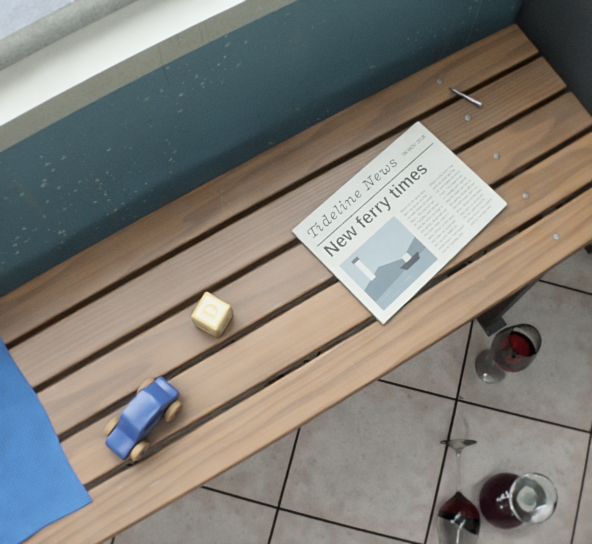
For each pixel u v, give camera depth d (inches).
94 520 39.07
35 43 34.17
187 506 56.28
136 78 36.53
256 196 45.34
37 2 33.18
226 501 56.47
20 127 34.50
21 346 42.10
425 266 43.78
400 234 44.40
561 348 60.74
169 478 39.91
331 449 57.90
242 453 40.43
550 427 58.61
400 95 47.81
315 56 44.39
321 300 43.31
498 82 48.31
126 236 44.39
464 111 47.53
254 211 45.07
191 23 35.37
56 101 34.44
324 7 40.23
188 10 35.62
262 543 55.48
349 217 44.70
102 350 42.45
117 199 46.07
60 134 36.87
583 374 60.05
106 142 39.92
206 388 41.56
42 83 34.21
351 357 42.26
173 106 40.62
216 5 35.74
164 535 55.52
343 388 41.68
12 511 39.01
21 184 38.60
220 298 43.25
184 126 43.11
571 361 60.40
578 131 47.30
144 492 39.63
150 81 37.40
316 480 57.11
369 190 45.29
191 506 56.29
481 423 58.68
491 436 58.35
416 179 45.58
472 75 48.44
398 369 60.02
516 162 46.41
